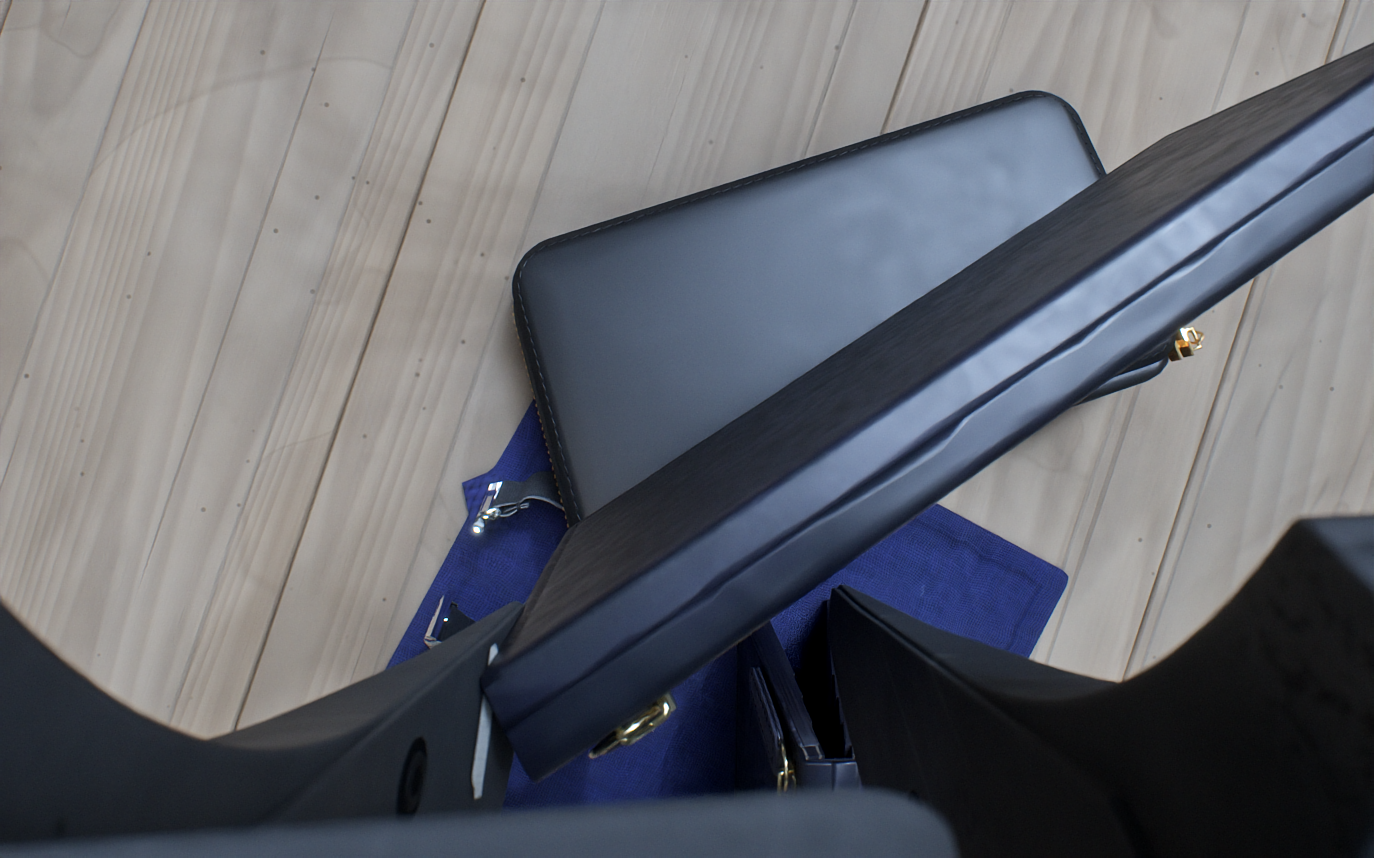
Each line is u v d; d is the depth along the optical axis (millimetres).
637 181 290
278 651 284
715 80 291
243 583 283
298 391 284
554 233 288
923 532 295
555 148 288
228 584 283
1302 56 303
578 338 254
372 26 284
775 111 292
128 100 280
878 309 256
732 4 291
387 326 285
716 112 291
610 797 289
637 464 245
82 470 280
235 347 282
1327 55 305
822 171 269
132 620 281
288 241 283
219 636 283
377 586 285
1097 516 300
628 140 289
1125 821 55
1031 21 297
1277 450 303
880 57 294
